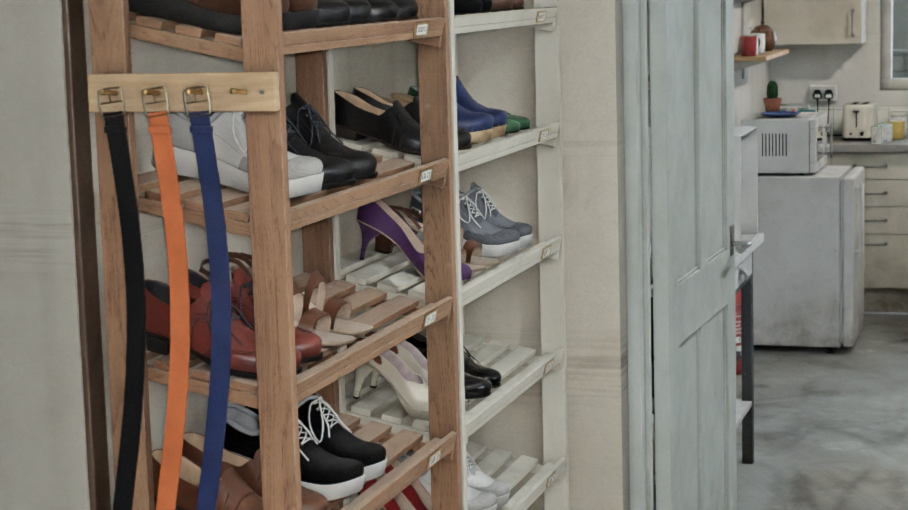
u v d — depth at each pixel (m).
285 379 3.028
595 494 4.805
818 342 9.161
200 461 3.305
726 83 5.530
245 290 3.260
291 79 3.979
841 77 10.576
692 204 5.193
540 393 4.808
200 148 2.968
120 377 3.113
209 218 2.981
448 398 3.872
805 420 7.836
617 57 4.641
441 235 3.825
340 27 3.207
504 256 4.457
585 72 4.654
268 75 2.940
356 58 4.347
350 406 4.347
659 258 4.878
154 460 3.199
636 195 4.744
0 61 3.092
